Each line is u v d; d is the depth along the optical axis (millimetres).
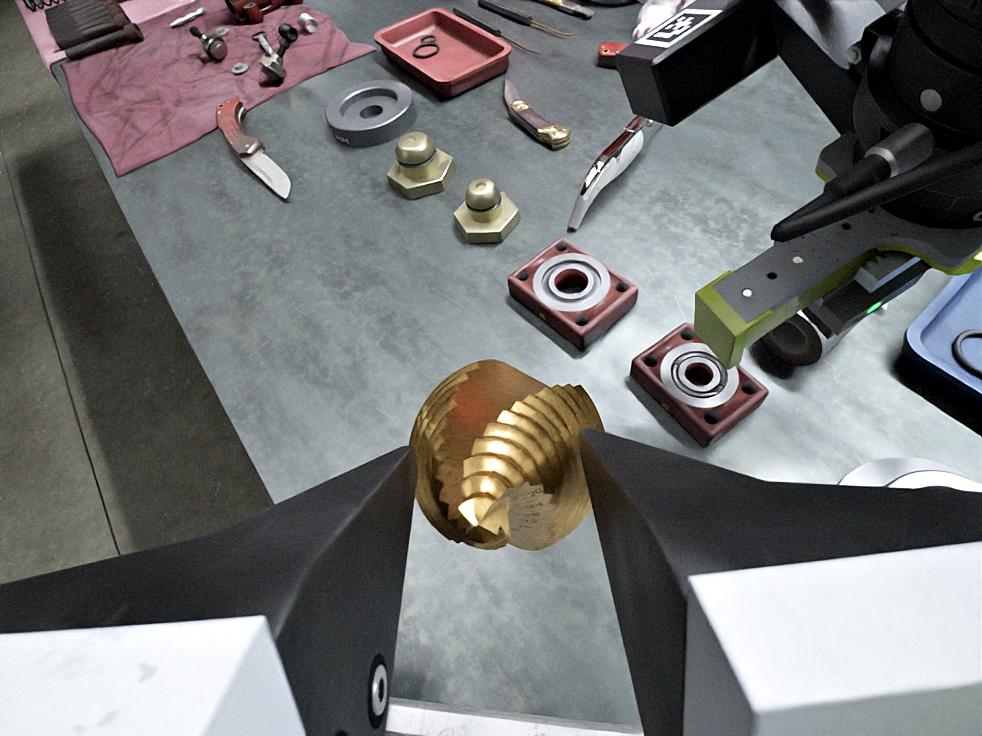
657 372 302
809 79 181
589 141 458
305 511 66
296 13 678
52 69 685
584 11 580
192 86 596
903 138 132
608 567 80
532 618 254
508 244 398
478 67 507
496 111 500
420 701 234
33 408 1509
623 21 572
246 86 581
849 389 302
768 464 283
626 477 67
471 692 240
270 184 464
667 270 367
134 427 1431
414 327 363
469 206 390
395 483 84
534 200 422
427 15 591
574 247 364
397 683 245
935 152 132
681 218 393
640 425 304
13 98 2708
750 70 187
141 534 1253
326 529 58
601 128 466
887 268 170
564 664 242
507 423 91
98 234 1939
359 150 489
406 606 264
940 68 121
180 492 1305
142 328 1638
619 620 74
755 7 174
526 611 256
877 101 141
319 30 639
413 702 223
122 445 1402
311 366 355
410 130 498
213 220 456
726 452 290
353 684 56
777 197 395
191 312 396
